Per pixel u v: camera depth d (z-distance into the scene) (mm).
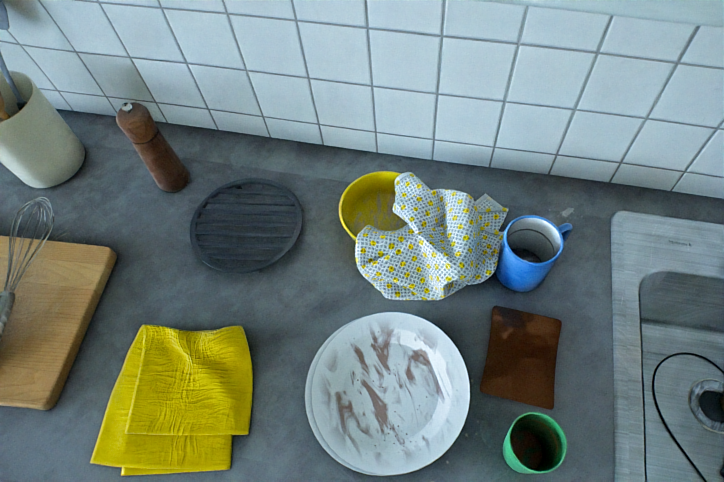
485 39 653
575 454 640
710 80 637
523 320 721
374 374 687
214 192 837
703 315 854
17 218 845
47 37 804
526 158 832
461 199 721
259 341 726
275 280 774
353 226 797
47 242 794
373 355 701
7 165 822
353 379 686
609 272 764
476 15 626
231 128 917
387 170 873
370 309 745
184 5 698
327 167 880
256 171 880
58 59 844
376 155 890
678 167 783
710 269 759
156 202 853
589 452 641
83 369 713
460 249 689
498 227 794
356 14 658
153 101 894
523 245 770
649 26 591
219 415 665
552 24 616
